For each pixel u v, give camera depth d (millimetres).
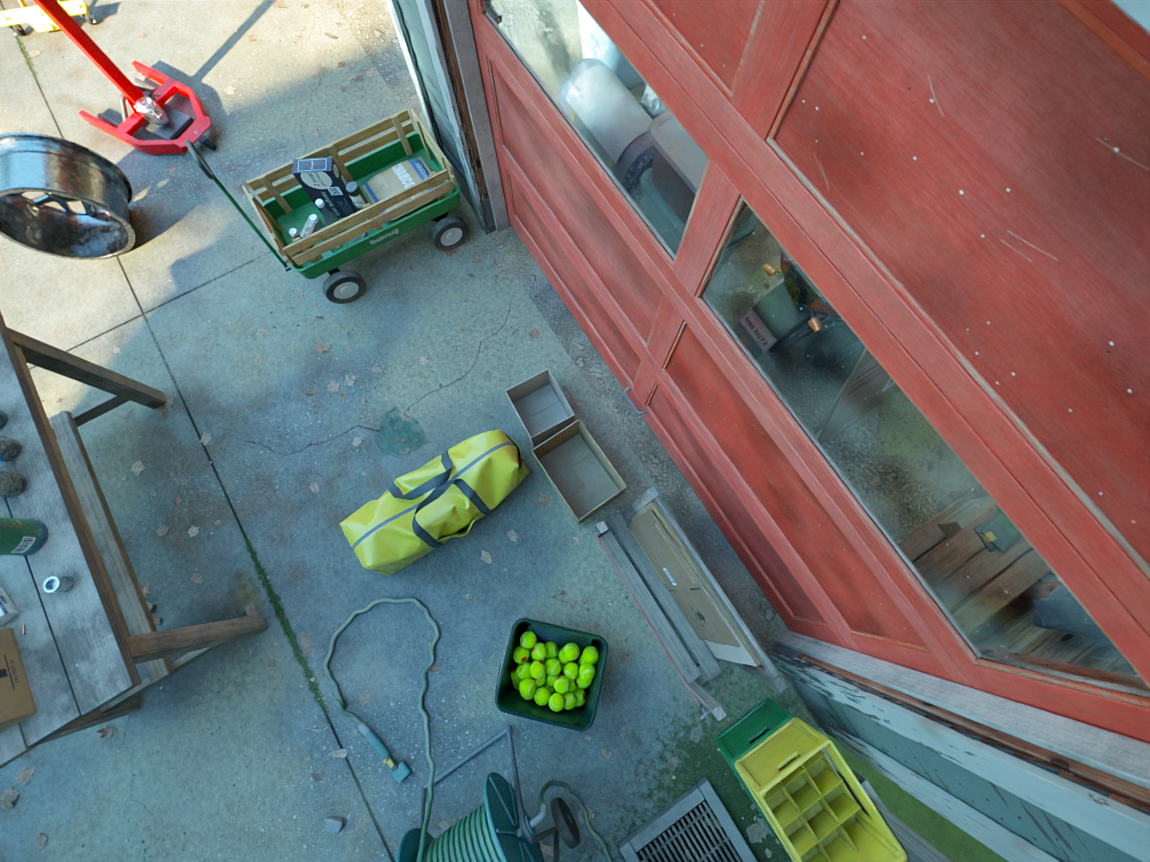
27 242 2449
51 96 2921
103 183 2414
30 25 3055
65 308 2575
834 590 1624
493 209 2566
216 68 3000
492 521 2341
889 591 1304
